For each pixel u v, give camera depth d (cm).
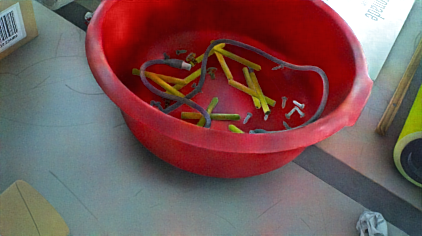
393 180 57.6
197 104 59.6
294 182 55.5
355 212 53.3
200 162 49.2
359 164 58.9
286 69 70.3
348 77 54.0
